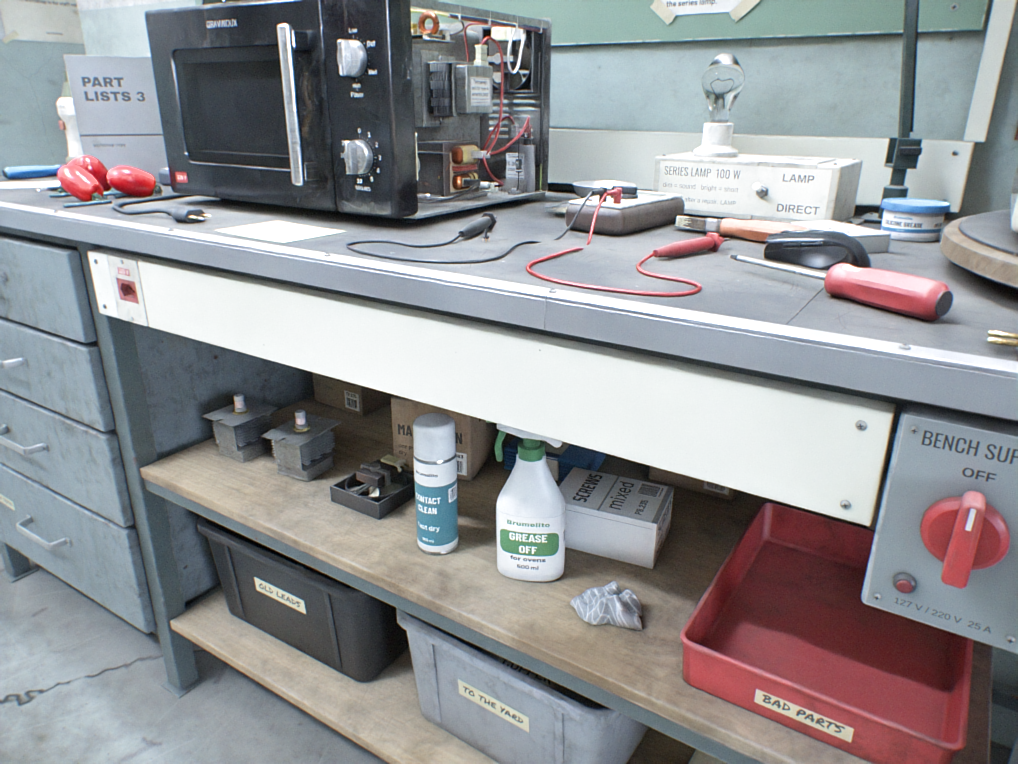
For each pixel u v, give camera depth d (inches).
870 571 22.38
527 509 35.48
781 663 31.49
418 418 37.60
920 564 21.46
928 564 21.33
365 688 46.55
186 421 52.33
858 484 21.92
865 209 45.57
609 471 48.04
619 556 38.59
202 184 44.45
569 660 31.81
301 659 48.93
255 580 49.14
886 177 42.51
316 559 40.22
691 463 24.80
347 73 34.80
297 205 40.54
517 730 39.05
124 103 55.53
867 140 42.49
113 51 82.04
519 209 45.17
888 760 26.41
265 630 51.07
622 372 25.21
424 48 43.78
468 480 46.72
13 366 50.33
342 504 43.73
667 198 39.14
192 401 52.42
